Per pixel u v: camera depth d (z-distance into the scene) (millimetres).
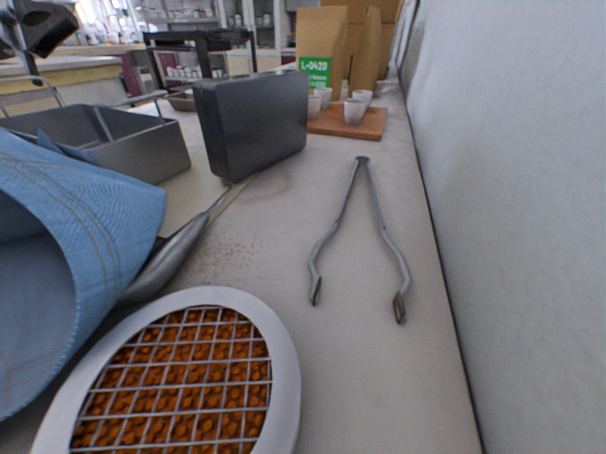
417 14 775
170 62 5077
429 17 510
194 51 1609
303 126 343
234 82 222
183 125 468
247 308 123
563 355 79
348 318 151
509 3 165
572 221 85
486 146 157
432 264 186
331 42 547
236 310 123
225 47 1786
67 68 1530
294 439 86
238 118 241
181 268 183
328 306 157
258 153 286
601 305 71
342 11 517
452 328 145
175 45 1984
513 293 107
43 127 325
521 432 89
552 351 83
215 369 106
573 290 80
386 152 360
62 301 129
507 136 136
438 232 212
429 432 107
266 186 281
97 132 377
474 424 110
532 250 101
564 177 92
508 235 118
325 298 162
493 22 185
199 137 414
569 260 83
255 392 99
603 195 76
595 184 80
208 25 3402
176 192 268
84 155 211
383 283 172
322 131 418
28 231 147
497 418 102
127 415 89
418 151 357
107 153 223
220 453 86
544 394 83
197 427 91
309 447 104
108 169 212
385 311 154
